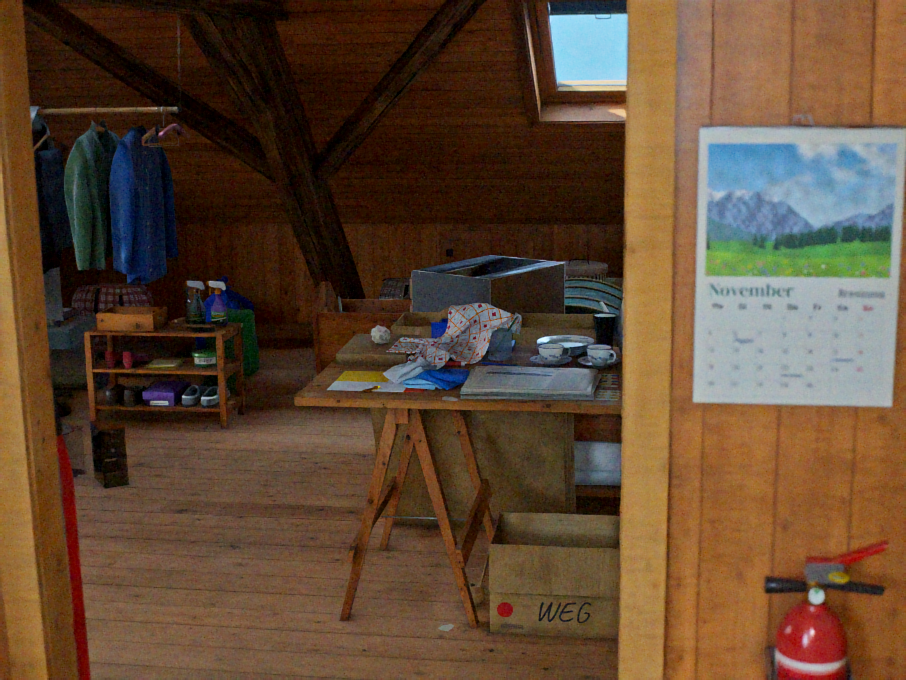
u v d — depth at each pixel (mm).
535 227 8541
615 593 3873
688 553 2037
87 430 6315
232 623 4080
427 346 4360
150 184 6302
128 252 6048
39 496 2199
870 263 1893
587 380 3915
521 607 3956
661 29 1860
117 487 5438
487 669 3744
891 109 1850
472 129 7386
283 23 6481
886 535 1983
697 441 1996
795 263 1910
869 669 2032
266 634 3998
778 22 1848
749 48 1862
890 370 1921
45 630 2235
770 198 1895
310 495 5307
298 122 6706
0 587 2237
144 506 5195
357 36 6551
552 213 8361
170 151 7890
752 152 1885
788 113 1873
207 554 4670
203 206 8616
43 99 7372
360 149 7710
